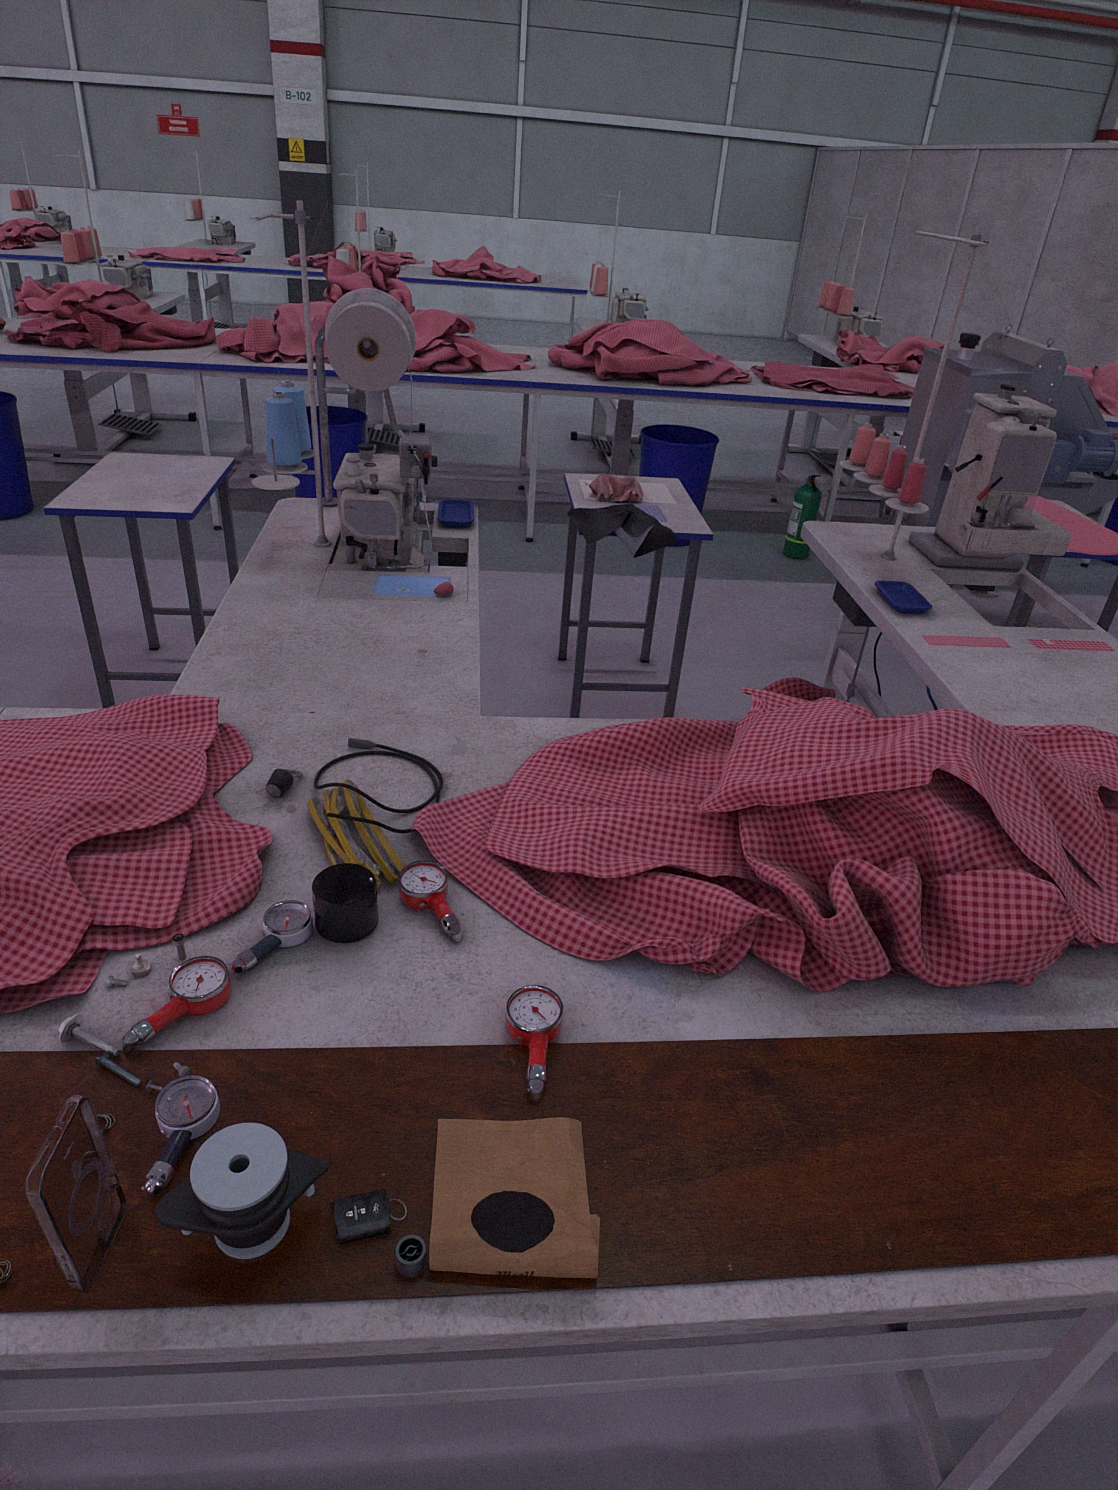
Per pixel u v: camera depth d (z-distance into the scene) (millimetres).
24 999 965
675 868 1234
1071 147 5627
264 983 1015
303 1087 903
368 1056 941
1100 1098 962
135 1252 755
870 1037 1011
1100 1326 885
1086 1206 855
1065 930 1029
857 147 8819
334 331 1826
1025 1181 873
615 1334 745
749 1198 840
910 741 1120
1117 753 1434
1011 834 1072
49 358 3819
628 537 2645
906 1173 872
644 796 1352
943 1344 1280
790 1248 802
